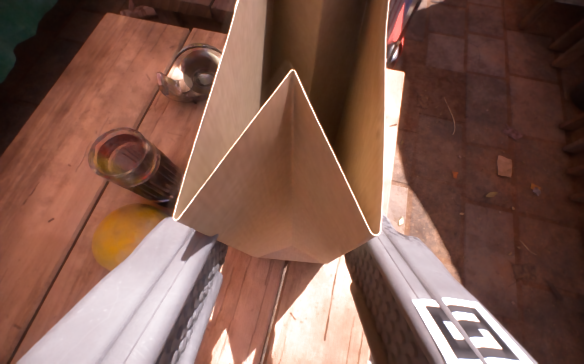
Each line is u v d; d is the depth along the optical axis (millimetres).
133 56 373
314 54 111
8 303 257
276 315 255
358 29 129
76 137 325
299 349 244
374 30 82
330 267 271
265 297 260
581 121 1129
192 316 61
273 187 94
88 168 310
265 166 72
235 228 84
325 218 87
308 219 127
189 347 57
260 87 124
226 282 264
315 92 143
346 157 132
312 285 264
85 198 296
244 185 65
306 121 58
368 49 92
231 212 68
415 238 72
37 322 251
